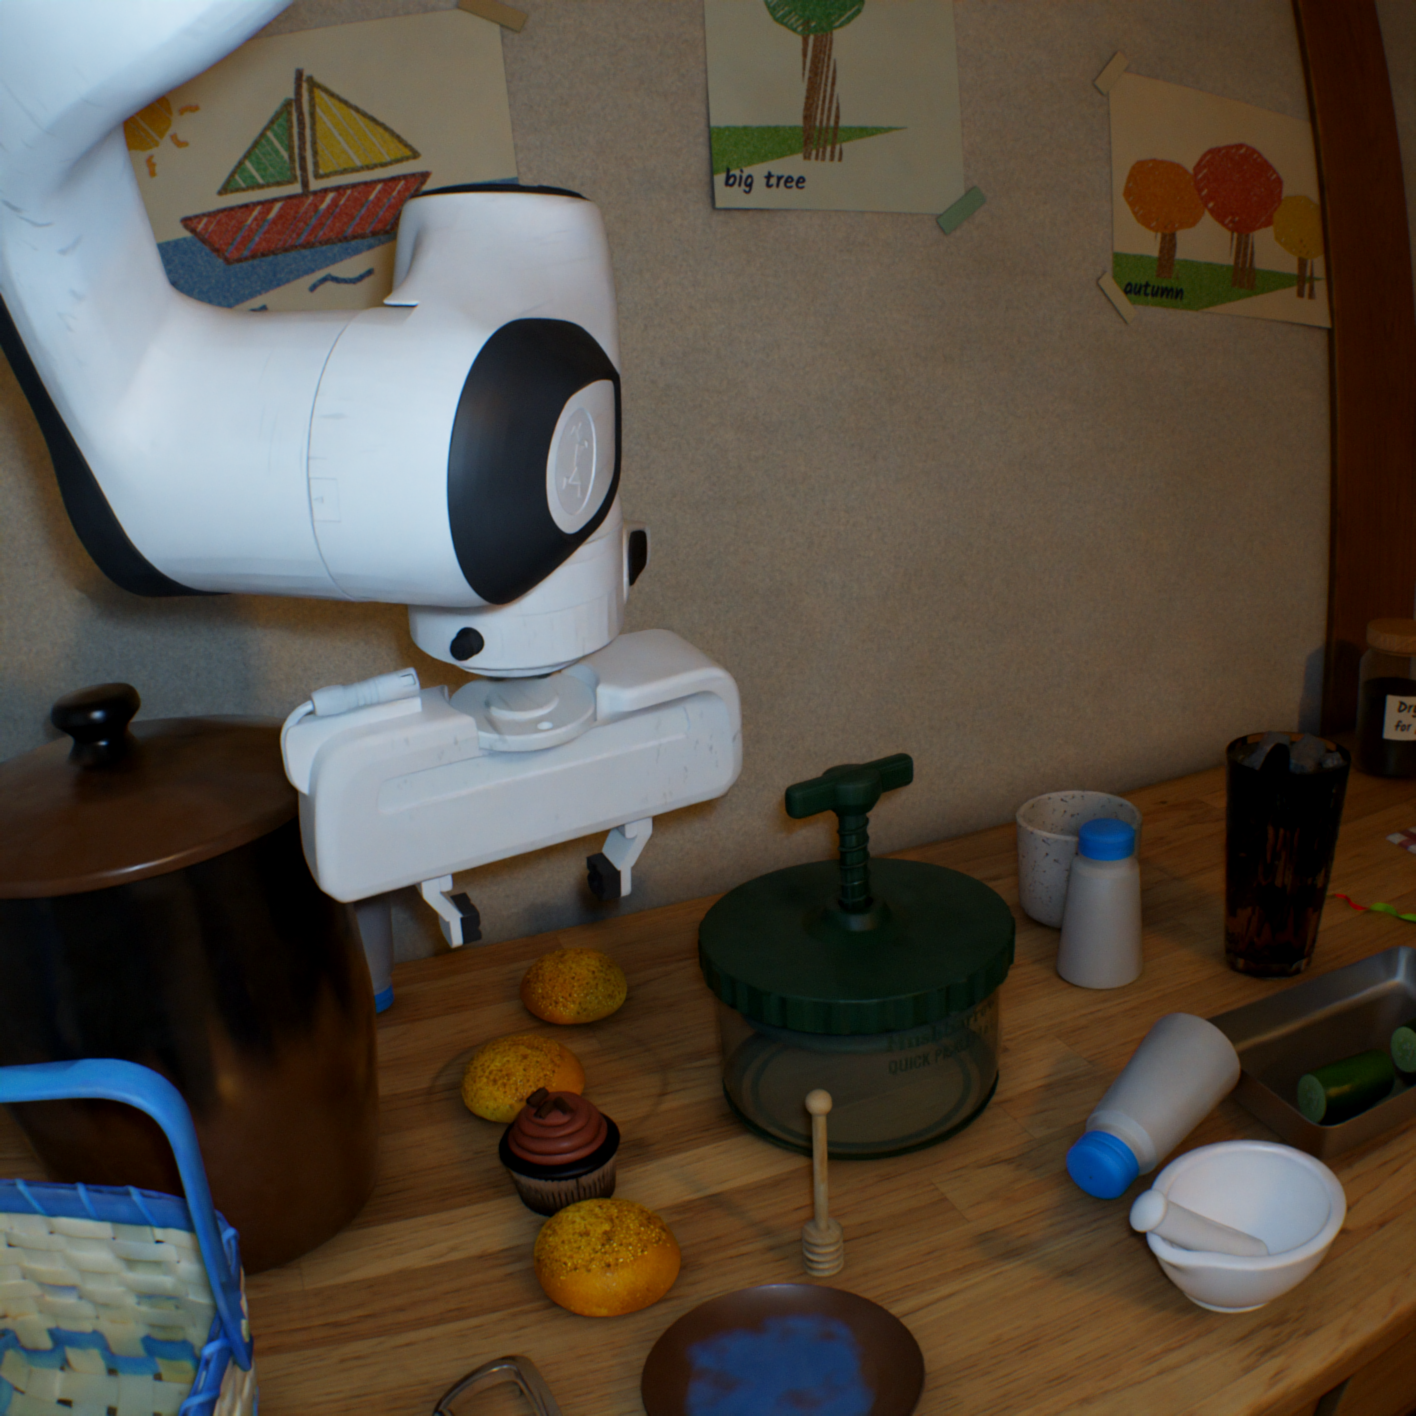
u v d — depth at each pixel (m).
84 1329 0.478
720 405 0.925
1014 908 0.948
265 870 0.548
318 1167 0.590
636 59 0.833
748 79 0.865
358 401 0.343
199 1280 0.477
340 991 0.599
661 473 0.922
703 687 0.541
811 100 0.885
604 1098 0.746
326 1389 0.504
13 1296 0.468
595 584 0.476
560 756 0.531
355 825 0.489
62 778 0.552
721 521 0.949
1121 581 1.102
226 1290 0.402
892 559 1.010
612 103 0.836
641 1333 0.546
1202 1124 0.659
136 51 0.192
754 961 0.674
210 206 0.753
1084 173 0.988
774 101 0.876
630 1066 0.779
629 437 0.907
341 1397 0.500
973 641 1.058
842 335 0.946
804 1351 0.517
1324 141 1.063
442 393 0.340
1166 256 1.036
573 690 0.537
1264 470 1.138
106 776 0.552
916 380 0.979
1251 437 1.122
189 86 0.723
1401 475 1.202
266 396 0.348
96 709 0.557
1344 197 1.088
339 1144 0.603
